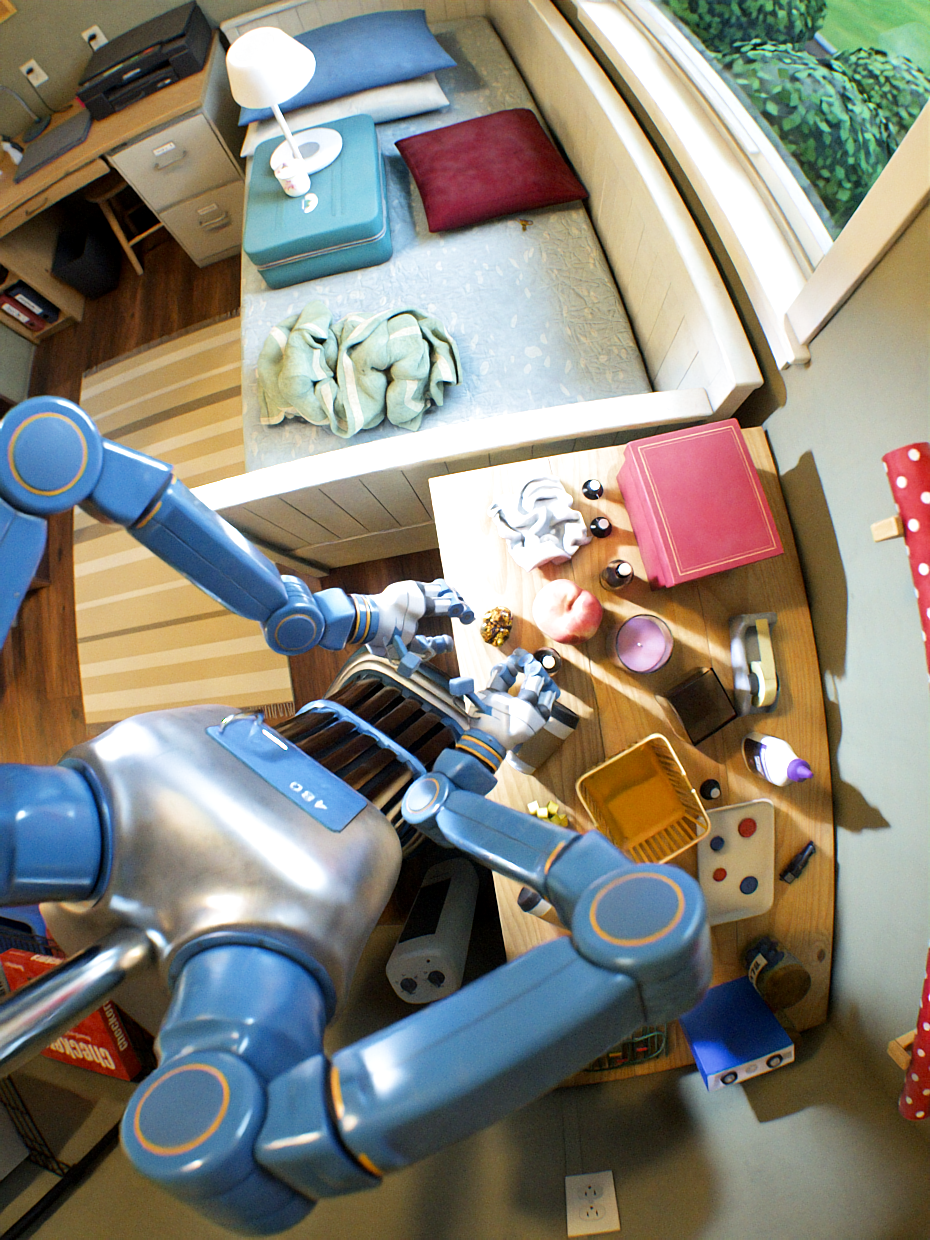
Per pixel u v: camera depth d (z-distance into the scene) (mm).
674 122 649
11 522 322
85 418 352
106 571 1730
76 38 969
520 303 1077
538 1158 522
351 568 1611
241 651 1623
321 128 1047
